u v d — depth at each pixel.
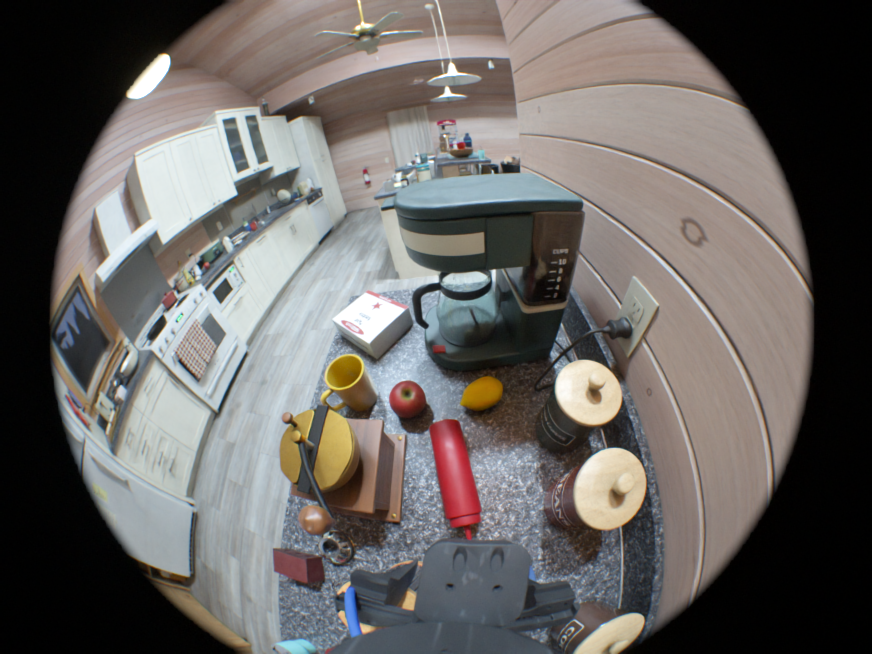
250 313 2.092
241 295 1.955
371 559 0.245
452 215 0.269
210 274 1.502
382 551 0.257
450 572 0.061
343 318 0.591
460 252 0.304
